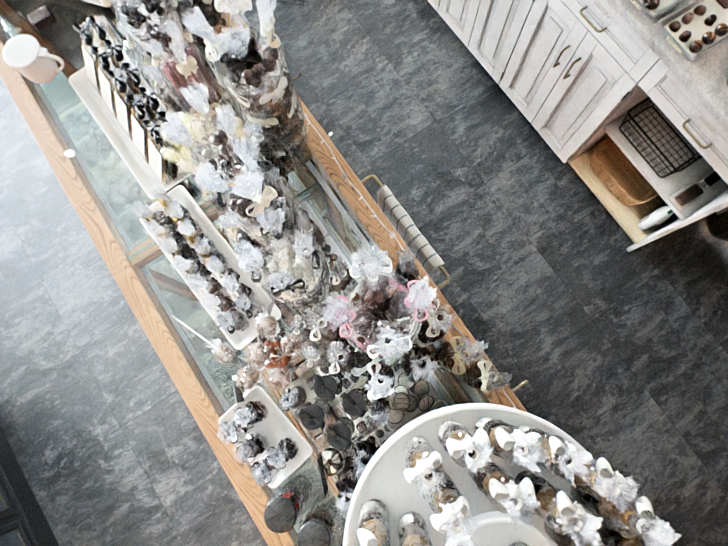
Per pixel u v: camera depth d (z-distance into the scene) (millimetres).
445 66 2344
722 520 1902
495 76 2199
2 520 1784
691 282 2100
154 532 1944
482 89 2314
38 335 2121
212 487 1975
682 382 2015
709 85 1309
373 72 2347
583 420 1994
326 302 1051
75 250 2197
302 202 1403
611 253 2135
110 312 2134
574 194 2195
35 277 2176
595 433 1982
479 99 2304
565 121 1953
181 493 1973
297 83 2345
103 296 2150
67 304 2147
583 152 2114
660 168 1782
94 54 1071
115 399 2056
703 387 2009
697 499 1921
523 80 2036
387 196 1180
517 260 2139
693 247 2132
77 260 2187
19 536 1803
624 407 2000
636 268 2119
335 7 2428
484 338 2072
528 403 2013
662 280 2105
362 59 2363
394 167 2243
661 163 1789
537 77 1949
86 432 2031
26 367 2093
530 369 2041
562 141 2057
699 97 1322
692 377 2018
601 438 1977
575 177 2212
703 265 2114
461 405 693
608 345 2054
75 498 1978
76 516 1963
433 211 2195
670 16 1330
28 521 1877
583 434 1982
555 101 1928
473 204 2197
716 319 2065
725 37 1333
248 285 1117
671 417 1987
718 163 1427
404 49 2369
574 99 1826
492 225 2174
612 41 1504
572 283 2112
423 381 1275
